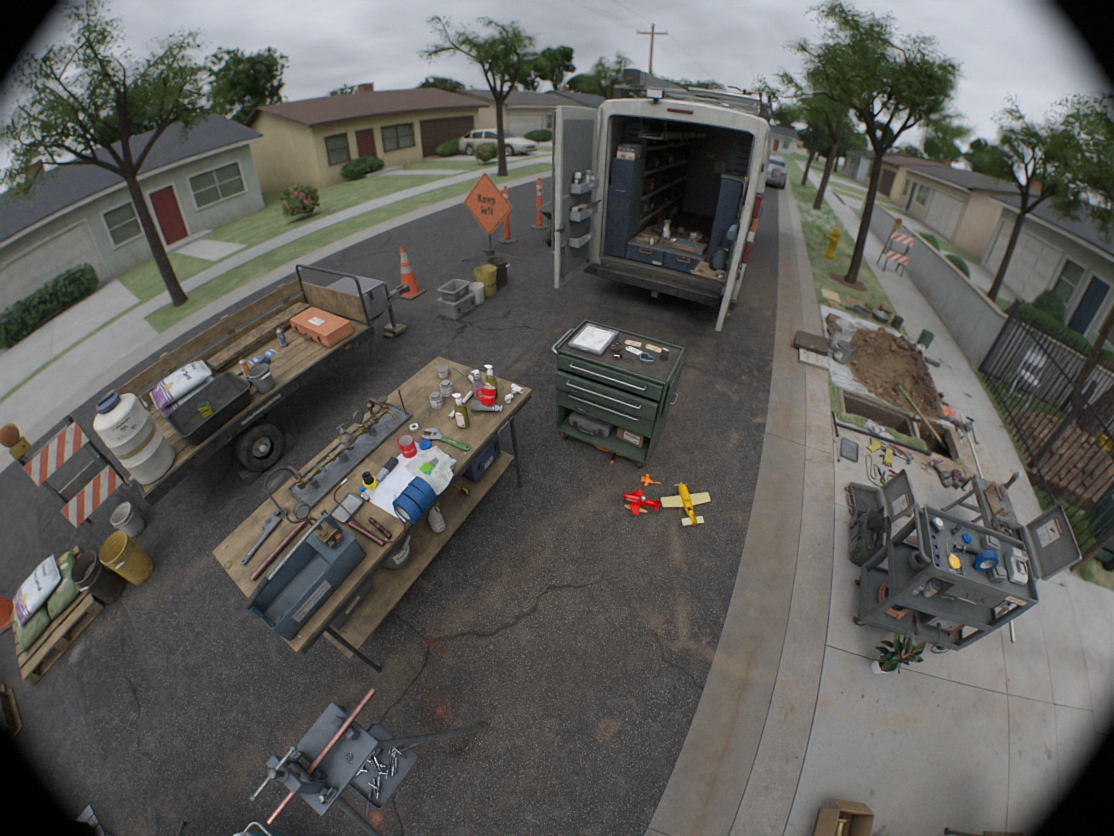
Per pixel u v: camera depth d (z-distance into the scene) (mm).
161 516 2412
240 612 1968
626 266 4857
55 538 1981
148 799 922
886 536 2282
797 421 3470
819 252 7853
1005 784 889
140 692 1378
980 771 1026
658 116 3547
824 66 3868
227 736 1373
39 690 1042
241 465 2919
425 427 2137
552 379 3888
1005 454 3008
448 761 1513
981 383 4083
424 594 2235
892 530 2471
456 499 2480
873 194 5261
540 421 3436
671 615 2157
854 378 4006
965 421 3450
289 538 1533
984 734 1185
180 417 2380
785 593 2208
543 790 1427
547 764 1530
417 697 1758
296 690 1677
